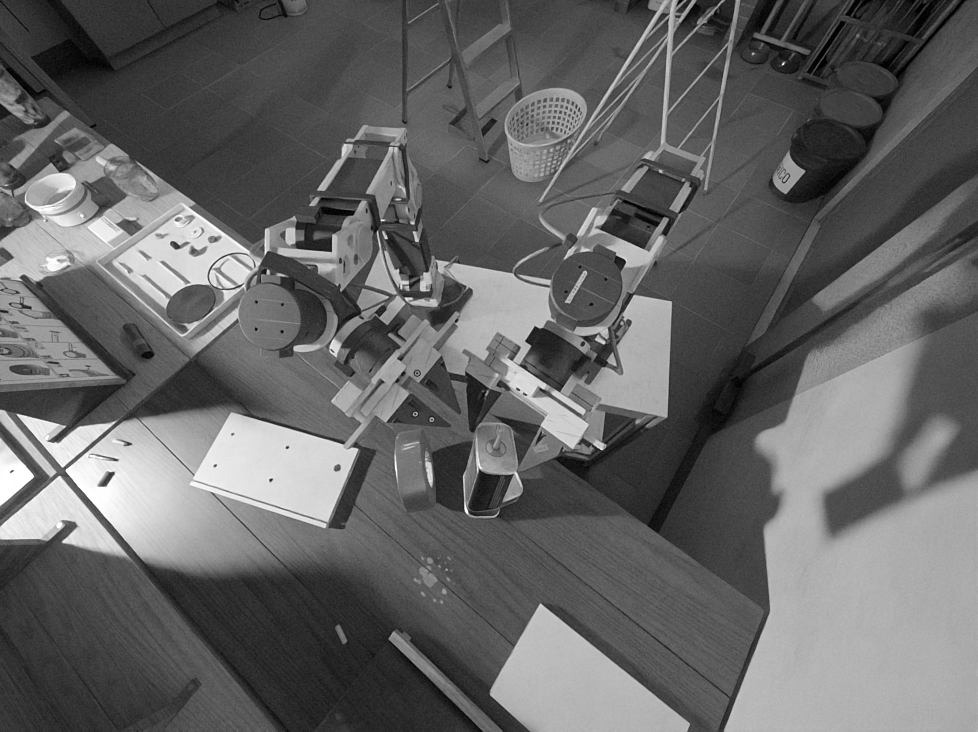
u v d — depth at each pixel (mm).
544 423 405
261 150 2300
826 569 597
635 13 2898
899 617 460
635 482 1503
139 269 942
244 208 2109
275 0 3009
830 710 466
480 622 640
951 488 499
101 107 2479
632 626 637
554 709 582
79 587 665
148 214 1020
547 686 593
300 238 406
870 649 467
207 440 769
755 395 1279
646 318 954
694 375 1686
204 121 2415
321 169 2231
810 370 1040
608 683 594
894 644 447
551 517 706
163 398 807
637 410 857
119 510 716
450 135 2345
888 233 1240
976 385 558
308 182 2188
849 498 643
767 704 547
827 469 736
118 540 702
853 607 520
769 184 2144
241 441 752
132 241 968
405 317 948
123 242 955
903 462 590
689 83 2541
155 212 1022
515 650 612
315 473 726
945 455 534
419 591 659
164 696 603
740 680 615
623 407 860
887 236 1233
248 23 2876
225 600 656
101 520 716
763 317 1804
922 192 1201
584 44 2734
